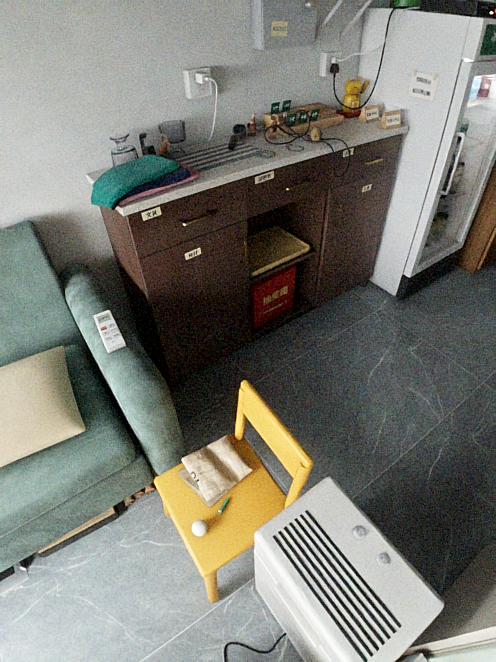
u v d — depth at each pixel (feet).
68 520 3.354
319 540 2.137
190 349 4.814
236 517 3.091
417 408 4.823
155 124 3.942
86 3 2.940
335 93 4.807
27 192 3.601
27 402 3.102
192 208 3.619
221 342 5.101
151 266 3.737
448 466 4.228
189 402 5.053
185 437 4.675
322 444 4.527
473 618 1.892
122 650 3.112
